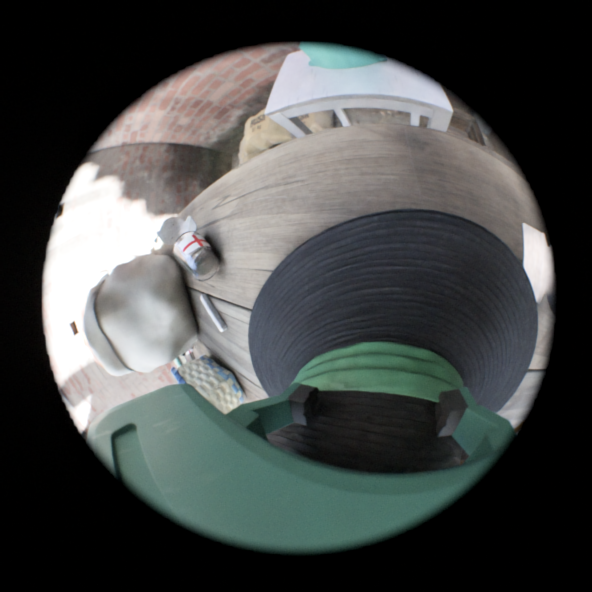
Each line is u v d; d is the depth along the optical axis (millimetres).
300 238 111
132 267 199
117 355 143
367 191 74
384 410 52
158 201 771
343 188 81
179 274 267
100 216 313
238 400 294
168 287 233
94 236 320
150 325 201
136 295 183
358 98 86
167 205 864
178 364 501
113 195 349
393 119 400
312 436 56
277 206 111
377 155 59
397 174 59
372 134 53
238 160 1195
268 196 112
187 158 798
